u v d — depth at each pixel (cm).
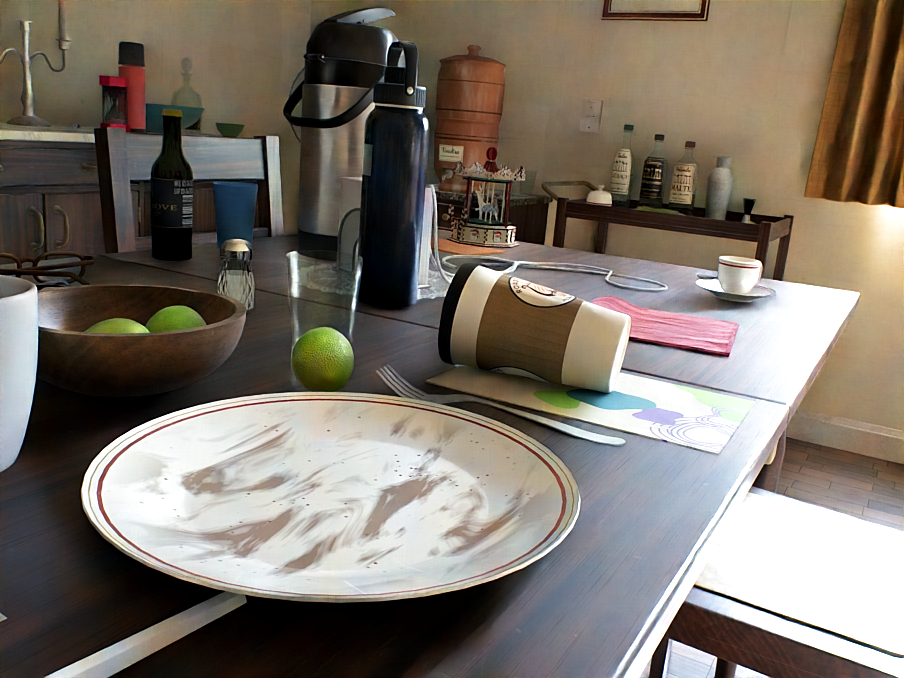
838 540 115.0
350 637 34.1
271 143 163.8
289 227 380.0
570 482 46.1
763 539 113.4
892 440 276.8
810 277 282.2
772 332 99.2
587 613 37.3
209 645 32.9
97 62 279.7
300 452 50.9
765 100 279.7
